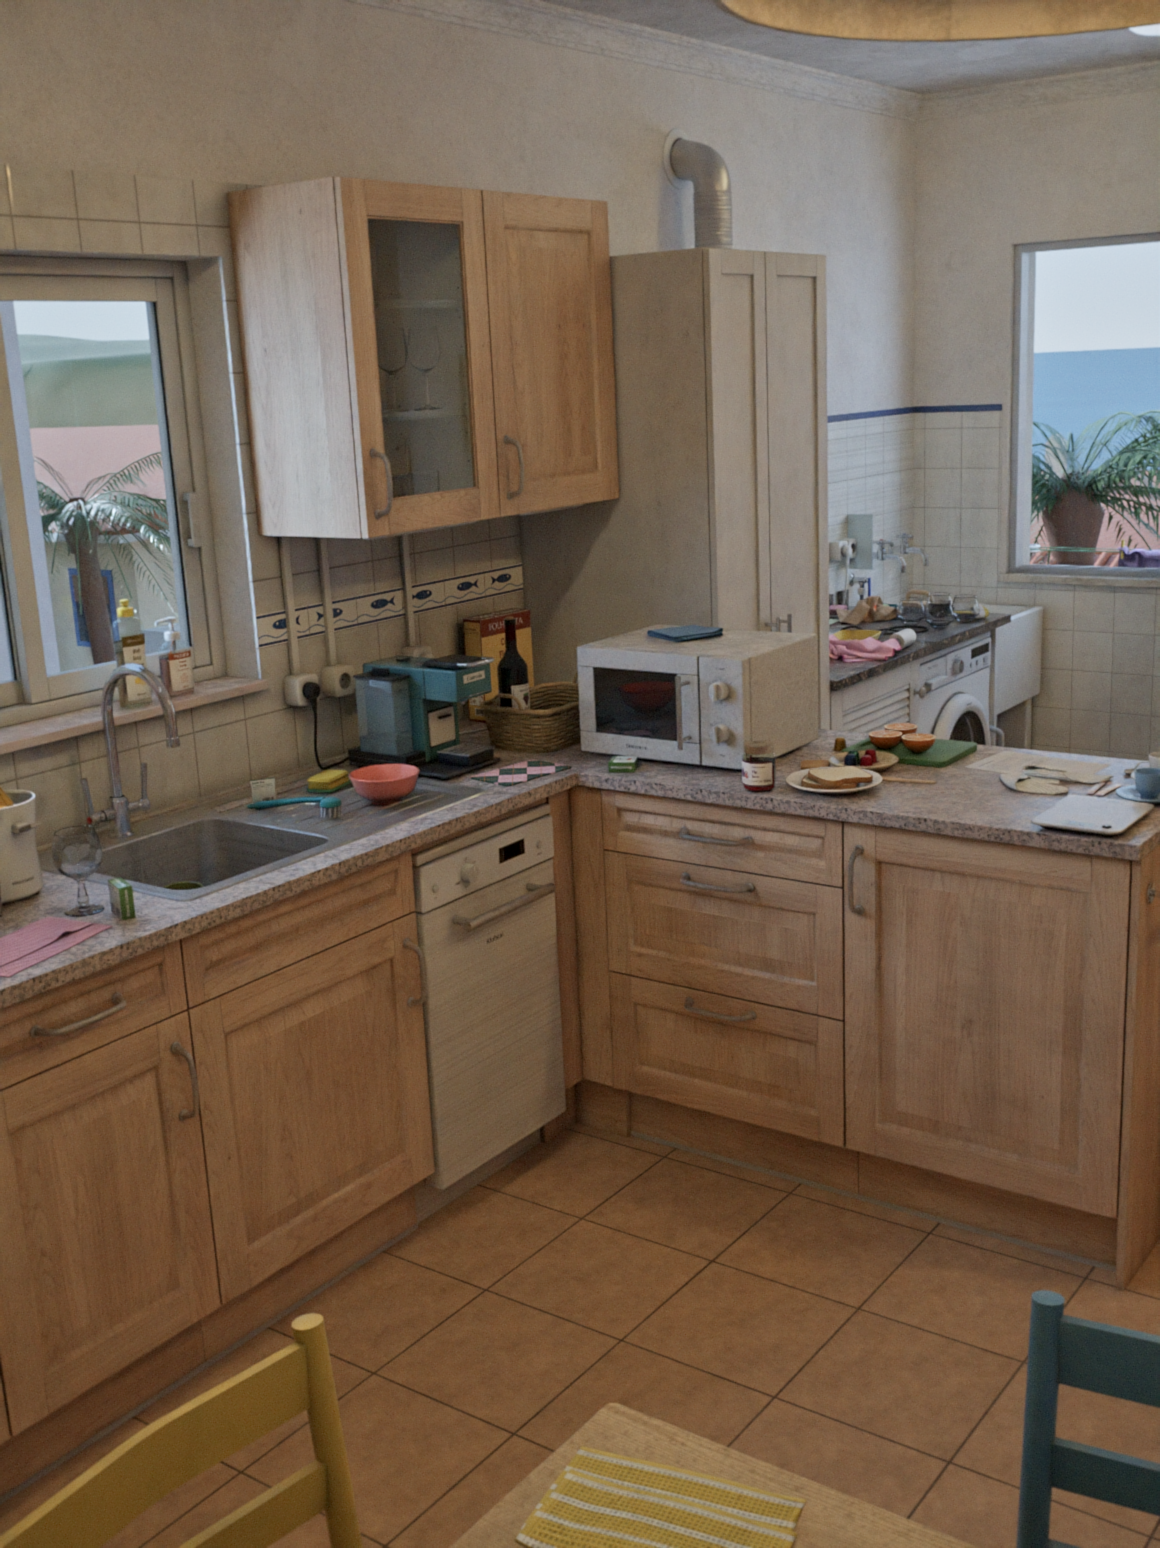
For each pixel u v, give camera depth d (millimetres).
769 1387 2917
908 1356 2988
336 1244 3315
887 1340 3039
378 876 3205
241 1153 2990
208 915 2801
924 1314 3116
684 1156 3782
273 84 3517
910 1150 3370
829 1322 3105
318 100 3627
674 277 3916
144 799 3321
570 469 3978
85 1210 2704
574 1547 1472
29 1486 2746
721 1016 3524
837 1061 3426
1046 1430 1604
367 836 3209
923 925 3234
